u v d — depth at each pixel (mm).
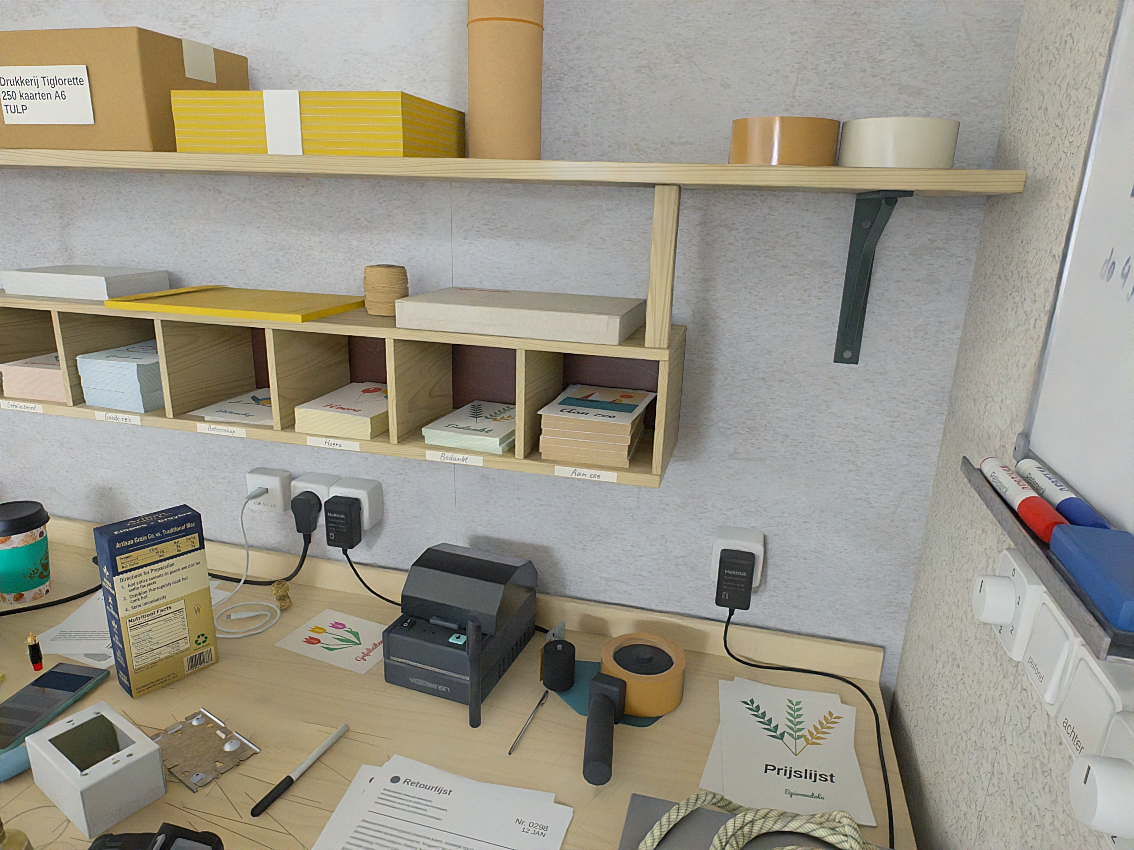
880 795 781
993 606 522
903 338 867
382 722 864
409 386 890
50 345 1110
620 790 776
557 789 775
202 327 979
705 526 993
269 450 1134
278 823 721
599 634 1052
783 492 953
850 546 951
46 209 1112
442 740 839
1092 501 468
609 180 695
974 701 678
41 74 831
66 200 1099
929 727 810
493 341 805
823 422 916
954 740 722
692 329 924
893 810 762
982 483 515
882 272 853
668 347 774
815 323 886
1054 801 502
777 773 802
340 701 898
